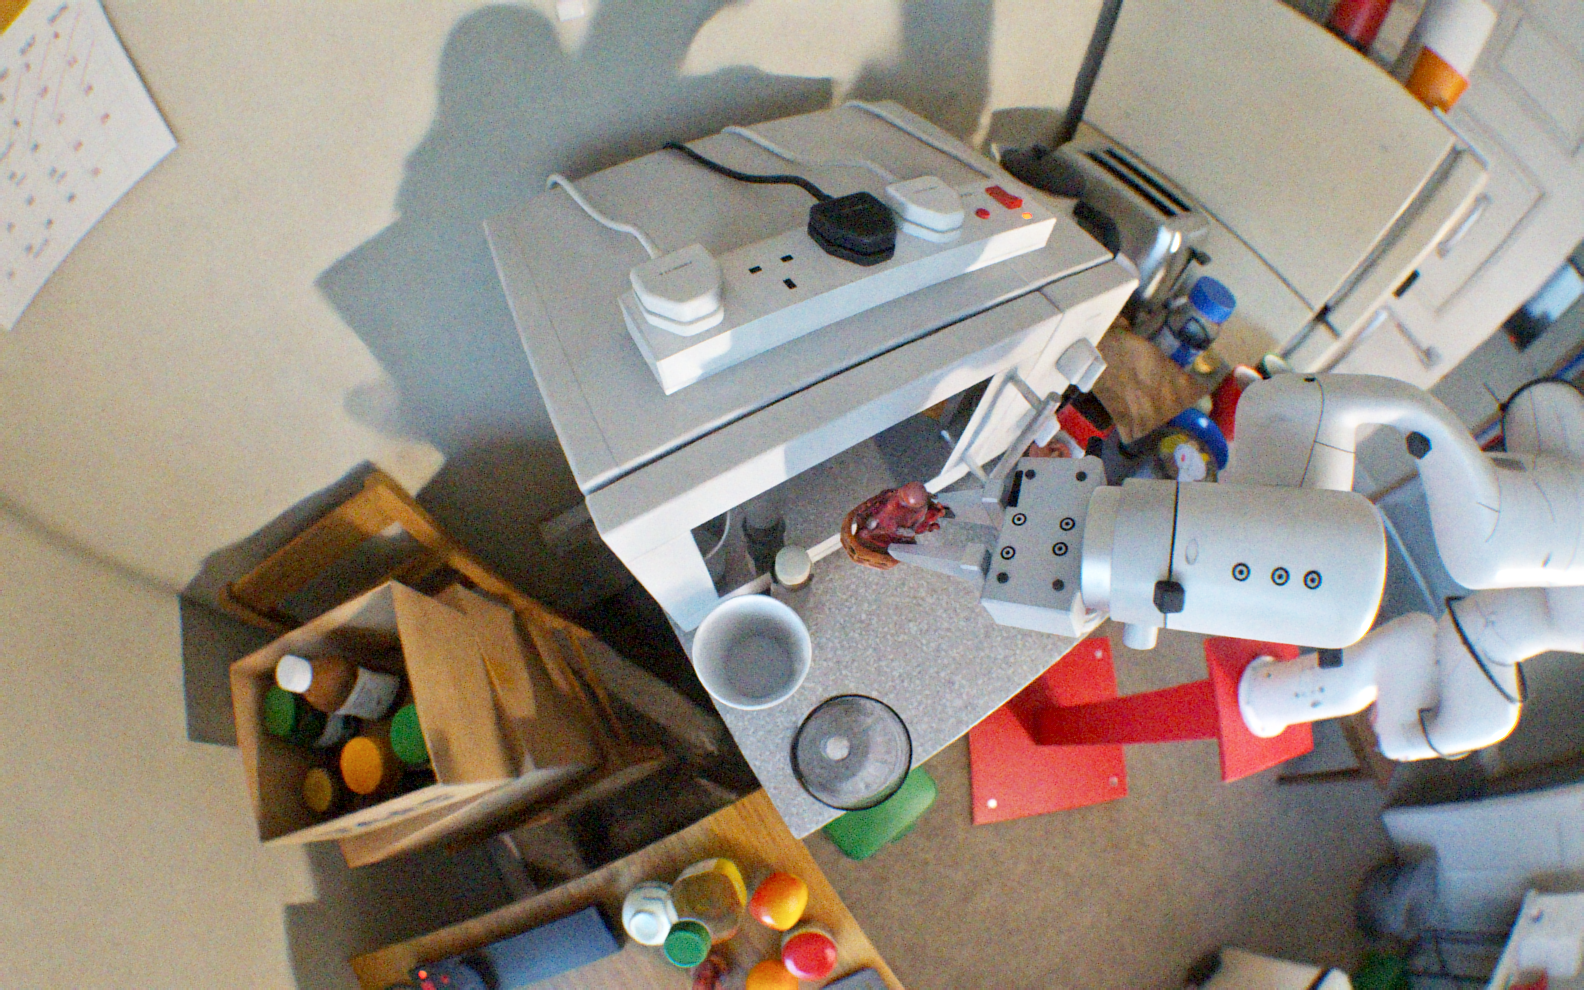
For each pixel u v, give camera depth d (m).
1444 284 0.546
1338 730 1.197
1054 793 1.195
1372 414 0.163
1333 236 0.439
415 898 0.690
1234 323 0.671
